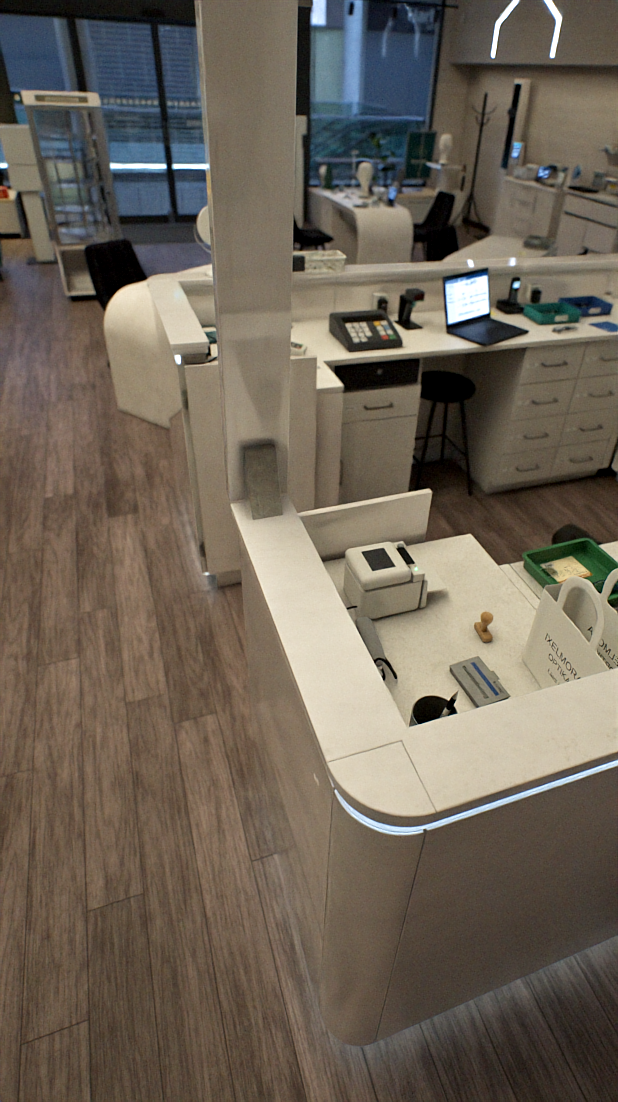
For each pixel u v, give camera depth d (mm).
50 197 5358
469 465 3380
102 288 4370
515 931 1277
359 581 1313
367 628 1277
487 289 3041
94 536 3033
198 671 2385
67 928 1665
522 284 3287
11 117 7750
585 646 1077
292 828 1369
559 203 7417
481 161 9333
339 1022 1353
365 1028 1337
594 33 6496
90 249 4267
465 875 995
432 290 3135
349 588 1391
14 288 6203
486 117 9035
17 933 1651
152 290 2563
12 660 2393
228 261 1004
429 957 1184
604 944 1684
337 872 991
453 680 1246
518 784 833
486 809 877
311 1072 1446
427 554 1570
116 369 3952
